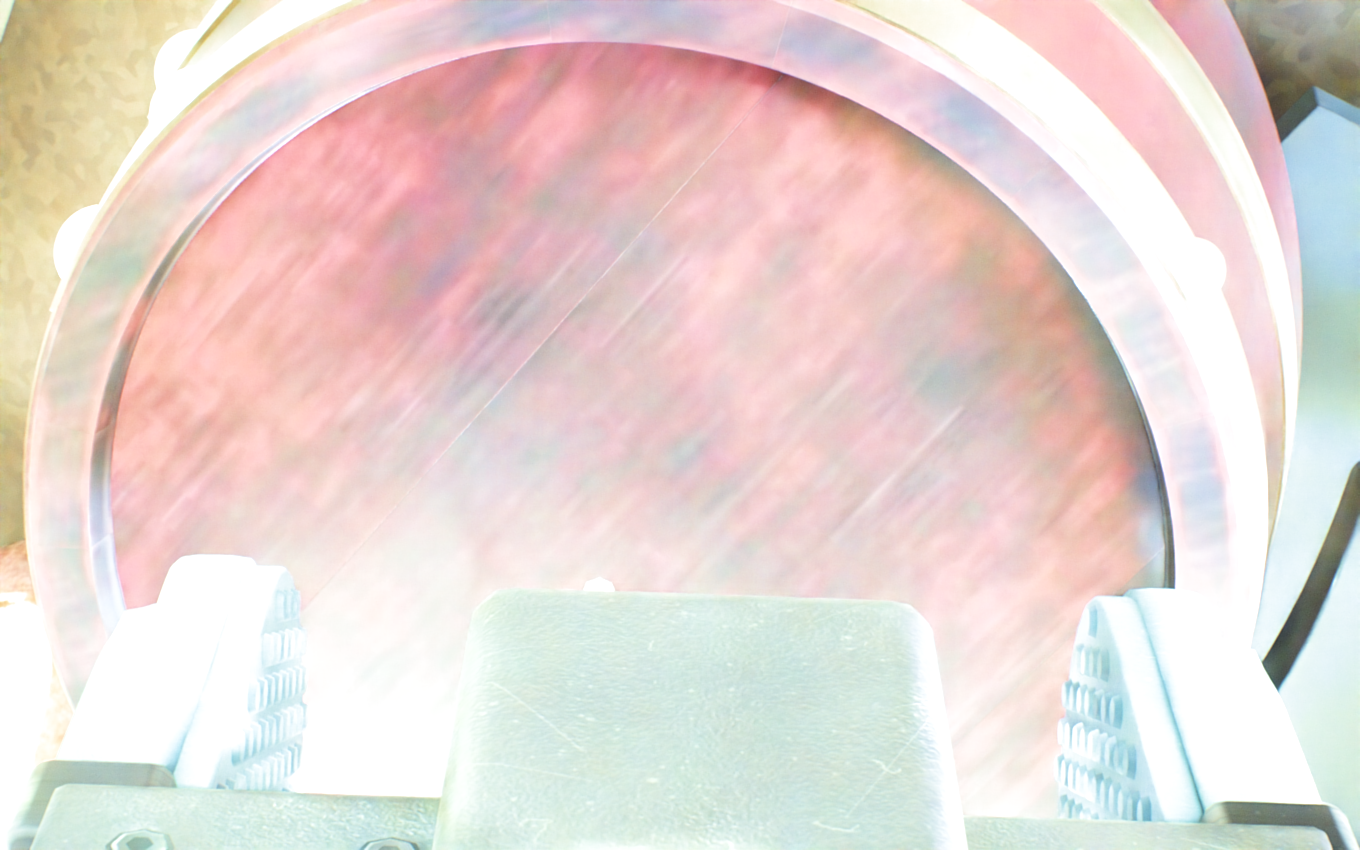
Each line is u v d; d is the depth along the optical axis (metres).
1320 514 0.456
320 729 0.316
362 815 0.200
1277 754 0.226
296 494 0.305
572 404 0.297
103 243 0.292
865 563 0.299
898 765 0.167
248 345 0.299
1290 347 0.331
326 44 0.280
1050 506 0.294
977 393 0.290
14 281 0.581
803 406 0.293
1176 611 0.249
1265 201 0.330
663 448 0.297
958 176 0.282
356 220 0.292
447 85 0.285
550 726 0.170
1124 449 0.290
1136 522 0.293
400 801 0.202
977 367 0.289
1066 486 0.293
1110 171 0.280
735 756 0.167
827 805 0.162
